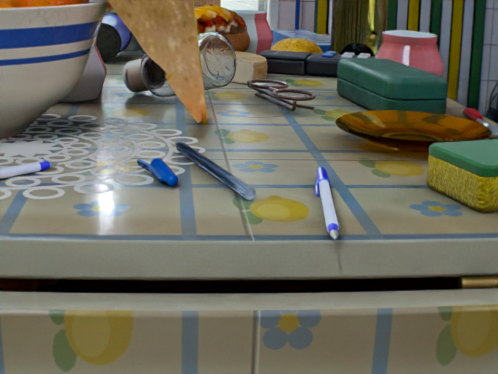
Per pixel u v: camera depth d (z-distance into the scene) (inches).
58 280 20.96
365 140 26.83
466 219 18.79
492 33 177.27
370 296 17.27
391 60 35.00
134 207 19.17
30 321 16.21
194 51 25.38
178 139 26.30
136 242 17.21
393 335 16.81
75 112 30.30
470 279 17.76
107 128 27.67
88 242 17.13
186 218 18.48
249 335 16.58
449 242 17.68
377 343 16.83
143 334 16.43
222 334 16.54
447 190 20.37
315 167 23.23
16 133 26.12
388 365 16.97
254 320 16.51
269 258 17.47
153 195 20.16
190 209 19.14
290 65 41.09
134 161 23.39
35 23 22.82
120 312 16.34
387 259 17.66
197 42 25.36
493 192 19.11
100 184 20.99
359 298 17.16
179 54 25.37
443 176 20.52
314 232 17.73
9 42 22.63
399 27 174.96
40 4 25.37
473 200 19.34
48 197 19.67
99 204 19.32
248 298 17.07
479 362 17.12
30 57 23.31
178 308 16.50
